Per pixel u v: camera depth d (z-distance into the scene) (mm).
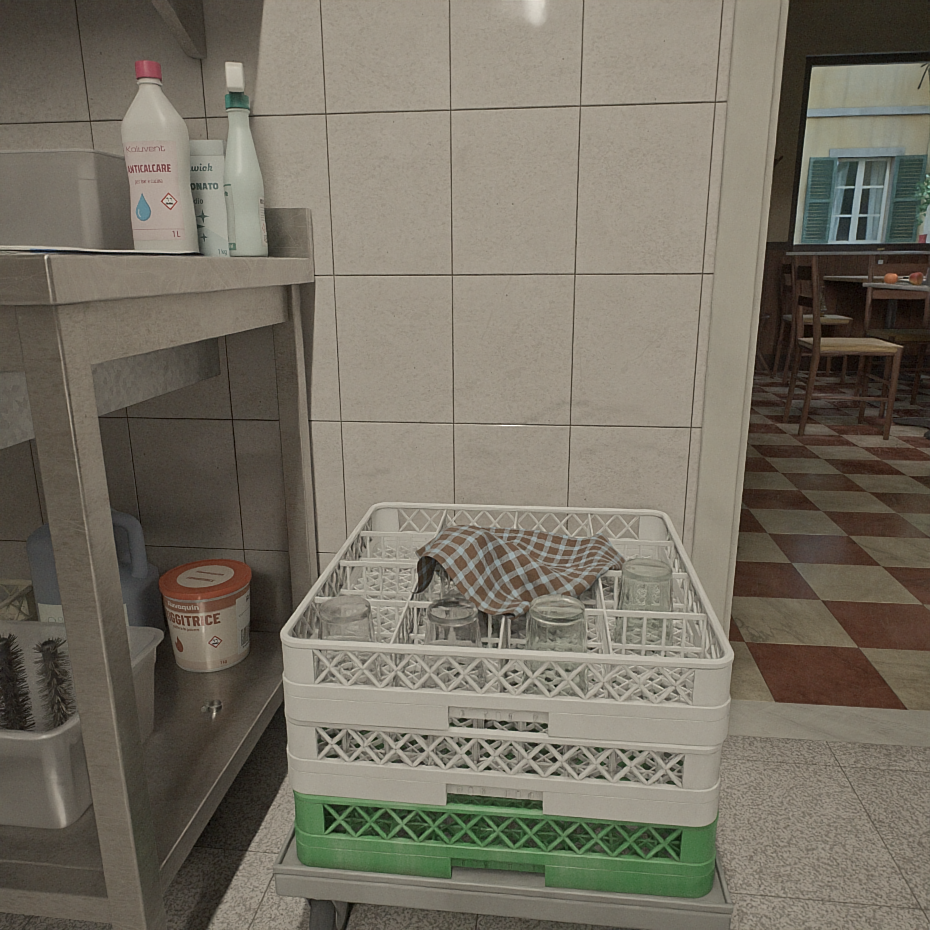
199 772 1007
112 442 1399
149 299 804
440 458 1332
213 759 1034
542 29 1138
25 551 1482
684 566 1058
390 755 849
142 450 1397
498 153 1191
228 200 1106
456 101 1178
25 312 642
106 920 817
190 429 1374
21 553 1485
